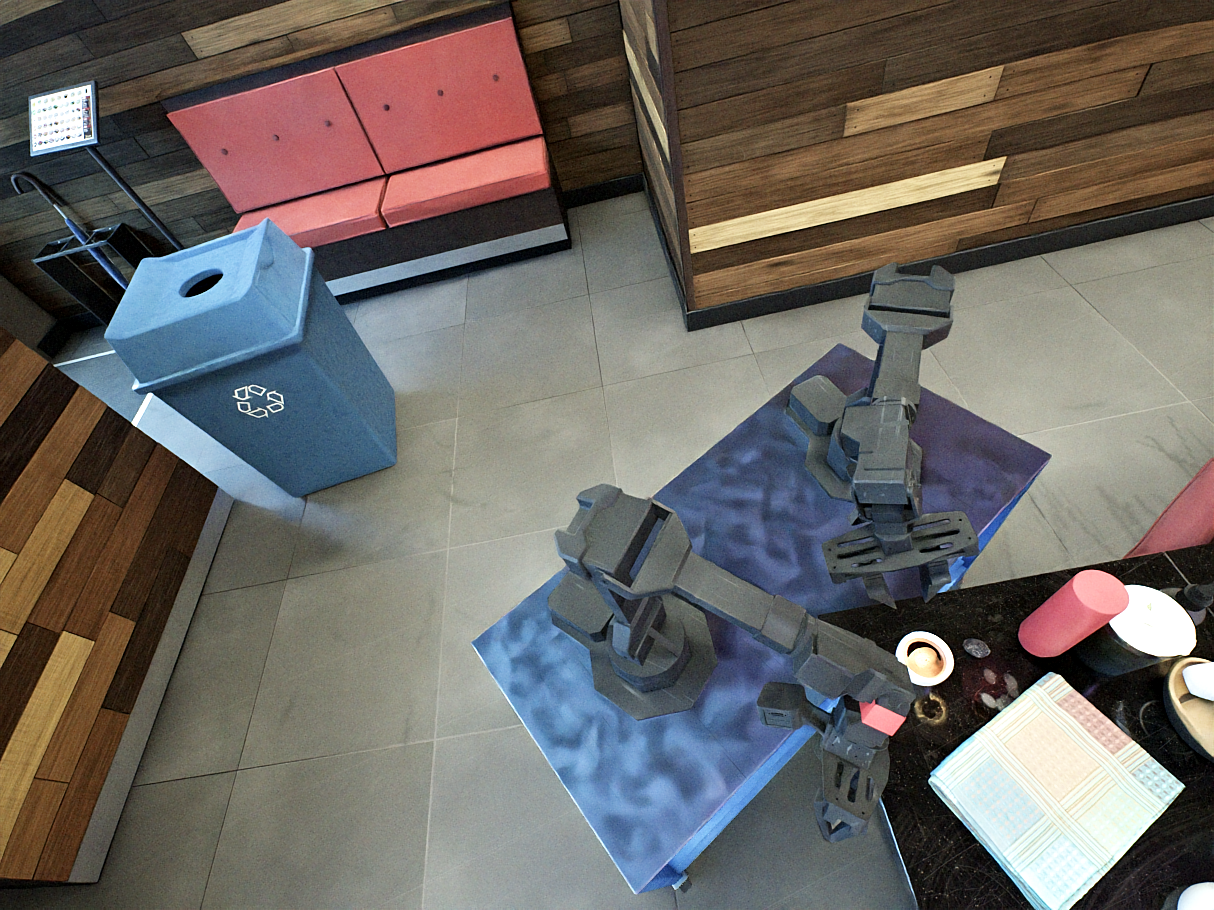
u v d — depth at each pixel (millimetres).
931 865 656
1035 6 1551
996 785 677
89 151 2425
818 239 2071
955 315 2110
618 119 2788
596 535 585
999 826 653
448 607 1796
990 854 651
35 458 1563
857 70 1632
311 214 2679
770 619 556
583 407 2201
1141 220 2129
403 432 2315
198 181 2808
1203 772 654
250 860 1463
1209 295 1934
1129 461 1638
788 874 1233
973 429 1072
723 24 1513
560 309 2596
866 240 2093
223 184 2709
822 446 1106
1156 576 792
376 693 1671
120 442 1826
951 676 769
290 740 1635
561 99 2695
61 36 2307
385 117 2561
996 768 687
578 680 938
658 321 2415
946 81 1678
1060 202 2047
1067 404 1792
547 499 1974
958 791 675
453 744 1540
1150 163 1961
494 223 2684
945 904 633
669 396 2148
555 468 2049
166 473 1969
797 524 1028
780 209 1957
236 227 2760
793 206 1952
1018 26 1584
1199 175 2016
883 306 709
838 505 1034
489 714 1571
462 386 2412
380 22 2389
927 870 654
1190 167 1987
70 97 2308
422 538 1978
